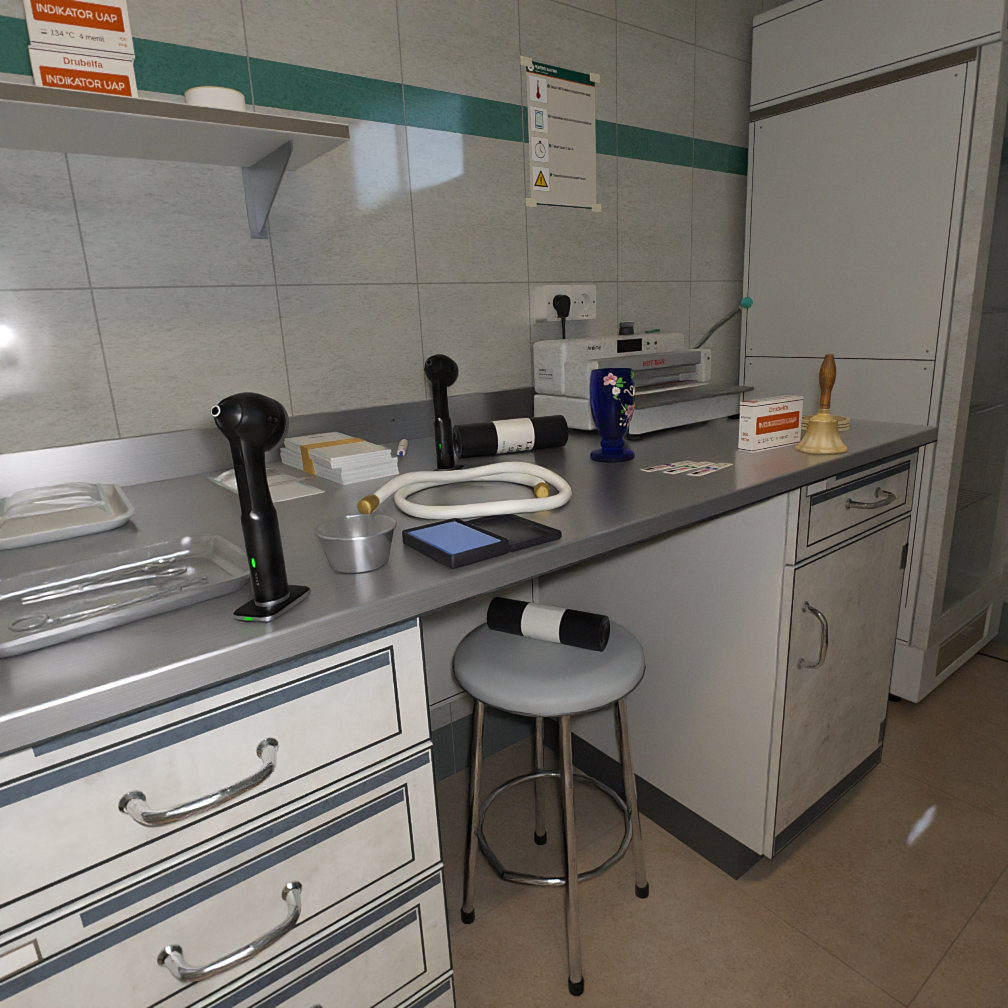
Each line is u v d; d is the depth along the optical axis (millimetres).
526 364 1612
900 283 1668
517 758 1764
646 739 1479
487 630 1205
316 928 664
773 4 1914
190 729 551
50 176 999
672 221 1825
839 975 1142
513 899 1332
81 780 507
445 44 1338
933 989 1108
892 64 1583
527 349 1606
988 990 1099
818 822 1490
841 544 1207
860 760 1445
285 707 600
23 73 956
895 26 1561
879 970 1146
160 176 1085
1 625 585
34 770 487
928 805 1520
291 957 652
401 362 1411
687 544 1278
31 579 656
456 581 652
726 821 1336
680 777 1417
